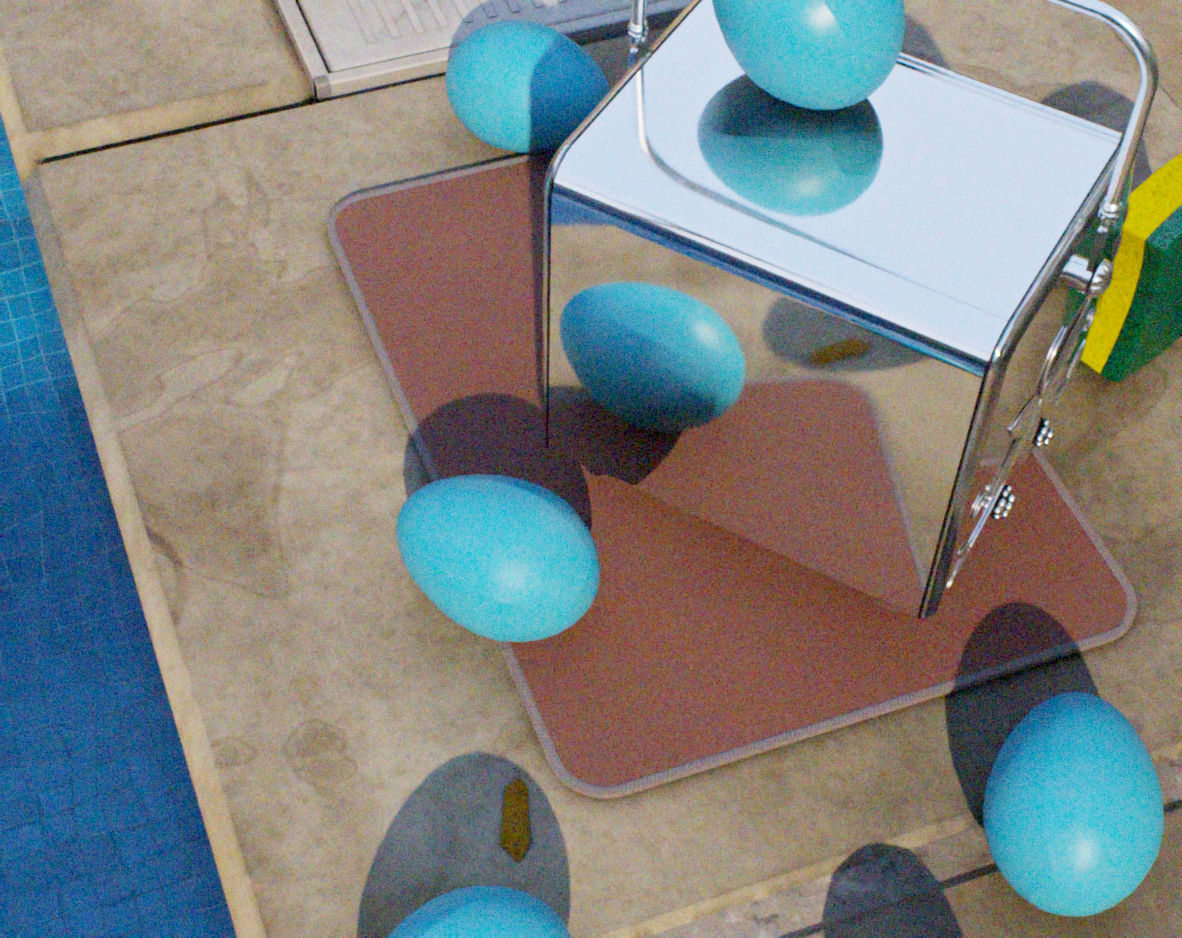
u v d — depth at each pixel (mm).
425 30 965
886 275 611
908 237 622
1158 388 823
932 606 698
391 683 722
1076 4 579
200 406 806
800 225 624
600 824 687
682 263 638
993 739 712
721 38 683
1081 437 805
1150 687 728
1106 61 959
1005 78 949
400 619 741
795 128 654
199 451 791
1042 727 656
